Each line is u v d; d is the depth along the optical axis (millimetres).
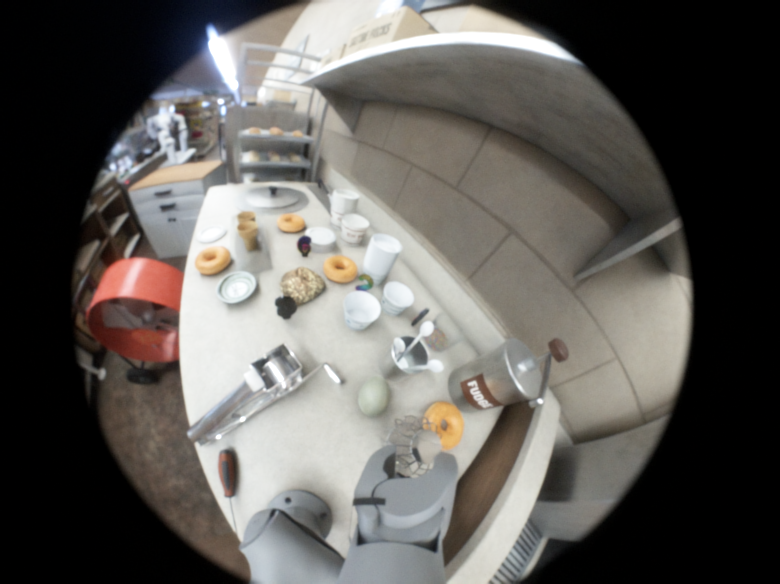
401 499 82
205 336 255
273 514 98
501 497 156
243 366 260
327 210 710
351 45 196
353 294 391
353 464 228
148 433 379
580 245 230
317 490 183
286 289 378
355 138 665
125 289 282
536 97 96
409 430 279
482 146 316
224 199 535
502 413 407
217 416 161
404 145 489
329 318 393
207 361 233
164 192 657
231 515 104
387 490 92
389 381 349
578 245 234
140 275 351
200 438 142
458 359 450
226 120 605
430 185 476
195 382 203
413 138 452
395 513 69
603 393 213
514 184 300
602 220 179
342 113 554
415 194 531
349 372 332
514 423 327
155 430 419
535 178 258
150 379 514
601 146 80
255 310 334
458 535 133
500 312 422
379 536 56
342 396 298
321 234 519
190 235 1059
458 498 217
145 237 1008
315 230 522
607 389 205
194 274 313
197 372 213
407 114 426
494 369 273
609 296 199
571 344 282
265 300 358
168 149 809
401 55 134
